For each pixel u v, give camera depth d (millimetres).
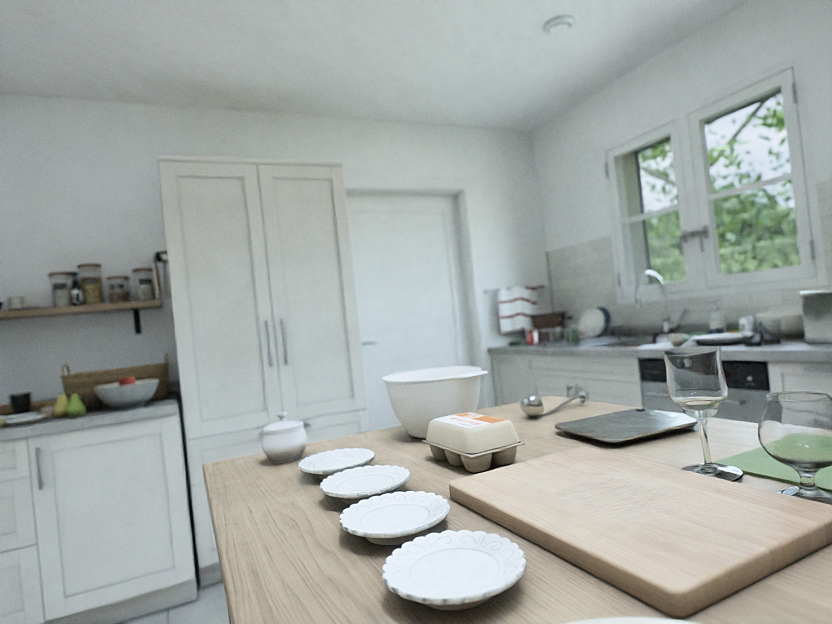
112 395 2216
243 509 754
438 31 2447
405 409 1046
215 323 2503
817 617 379
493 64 2830
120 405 2255
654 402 2437
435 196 3710
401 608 449
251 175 2603
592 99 3397
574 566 490
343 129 3331
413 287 3608
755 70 2465
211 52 2422
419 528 556
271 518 704
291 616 455
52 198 2656
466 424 841
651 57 2945
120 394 2220
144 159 2842
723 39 2588
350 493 707
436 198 3712
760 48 2436
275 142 3145
